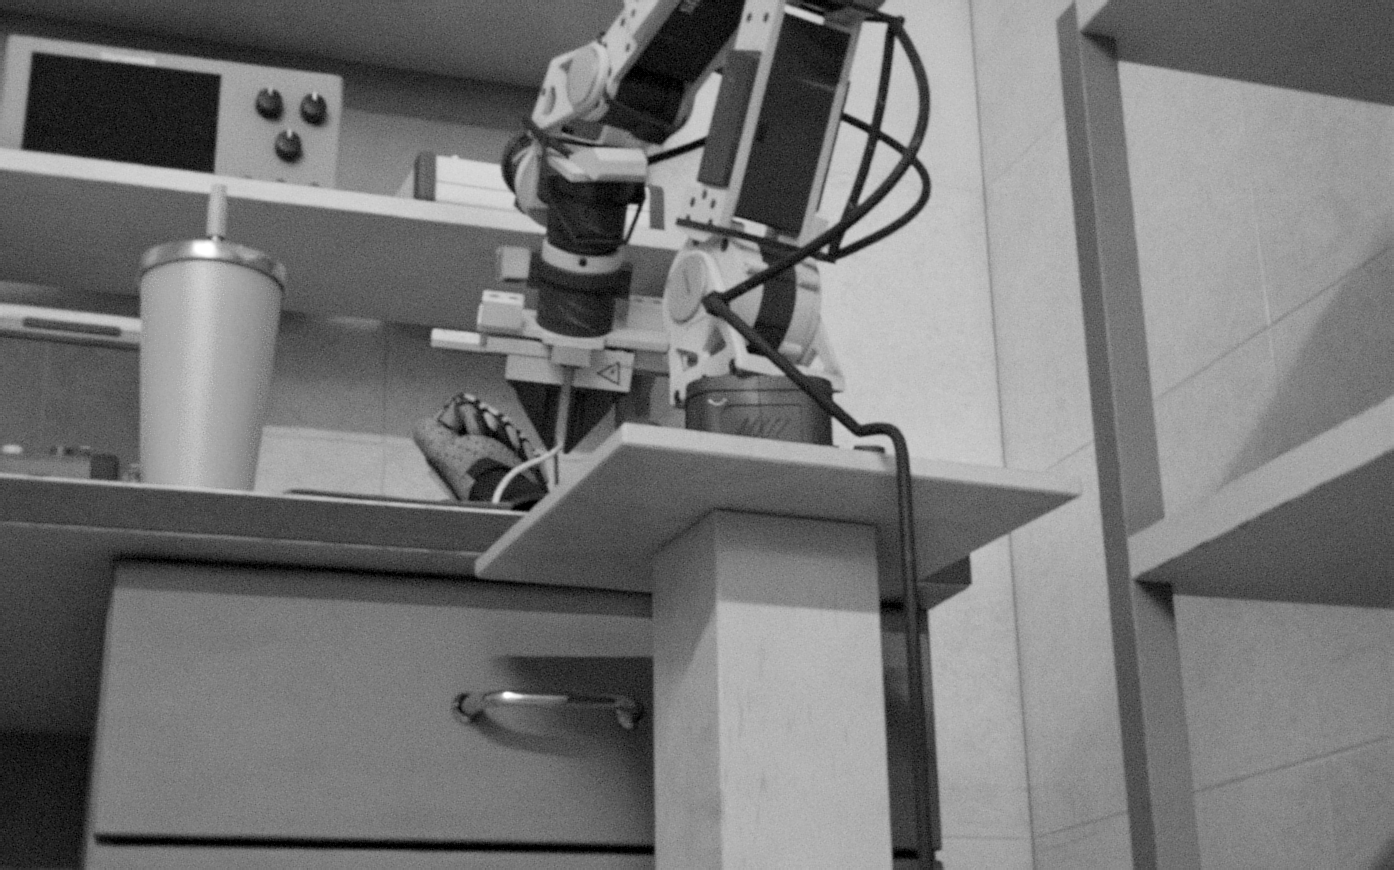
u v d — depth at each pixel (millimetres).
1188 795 1149
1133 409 1226
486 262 1879
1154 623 1180
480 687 1245
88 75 1803
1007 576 2218
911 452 2229
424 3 2029
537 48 2121
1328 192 1703
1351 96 1408
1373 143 1647
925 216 2342
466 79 2176
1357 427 985
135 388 1637
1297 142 1754
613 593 1295
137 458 1610
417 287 1931
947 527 1109
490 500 1391
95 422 1611
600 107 1322
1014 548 2222
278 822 1176
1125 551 1193
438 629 1248
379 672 1226
